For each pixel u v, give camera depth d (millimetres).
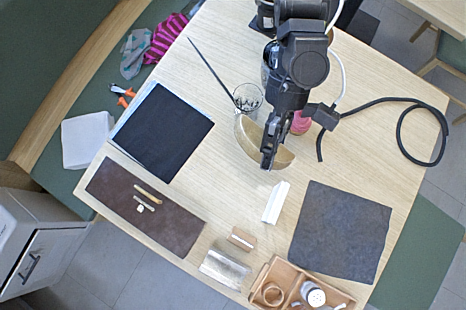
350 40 765
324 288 629
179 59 750
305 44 372
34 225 879
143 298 1291
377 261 641
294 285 605
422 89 737
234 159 696
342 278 634
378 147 703
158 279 1311
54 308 1270
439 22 798
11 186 1098
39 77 879
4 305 1112
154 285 1305
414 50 1566
